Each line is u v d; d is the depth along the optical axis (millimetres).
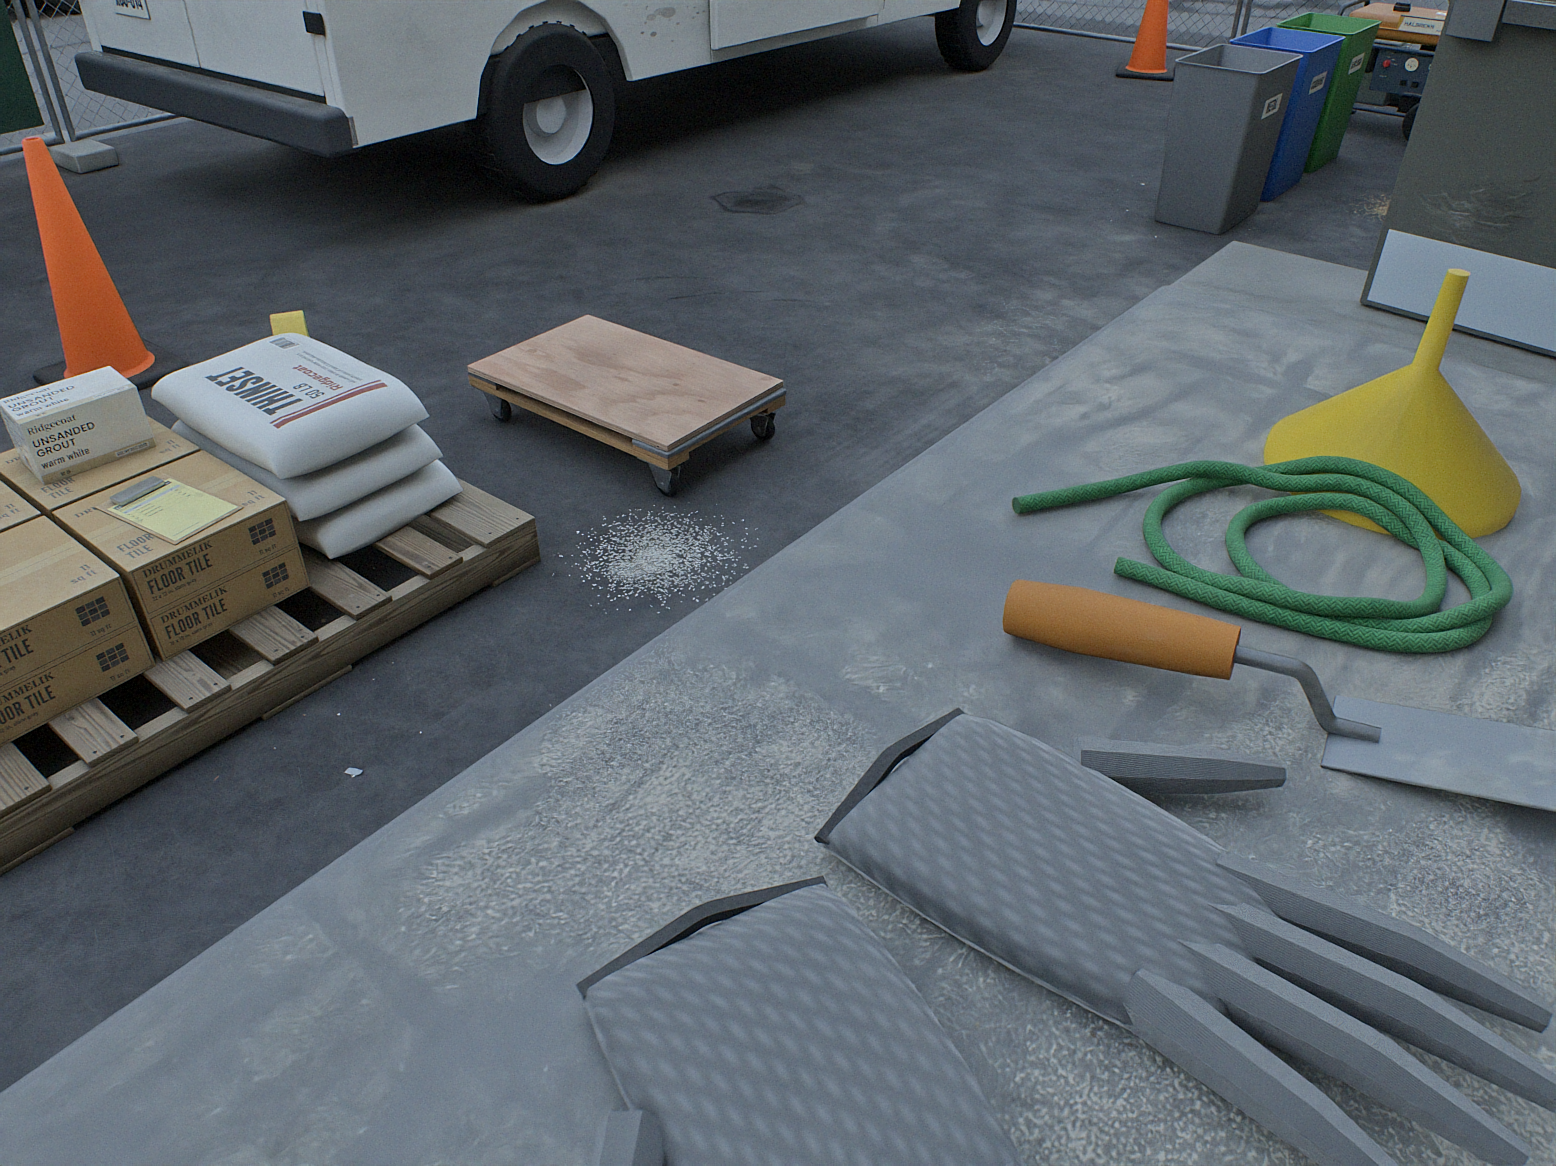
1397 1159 325
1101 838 397
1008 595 514
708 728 478
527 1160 326
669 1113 317
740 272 4125
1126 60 7489
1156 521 595
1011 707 489
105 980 1671
